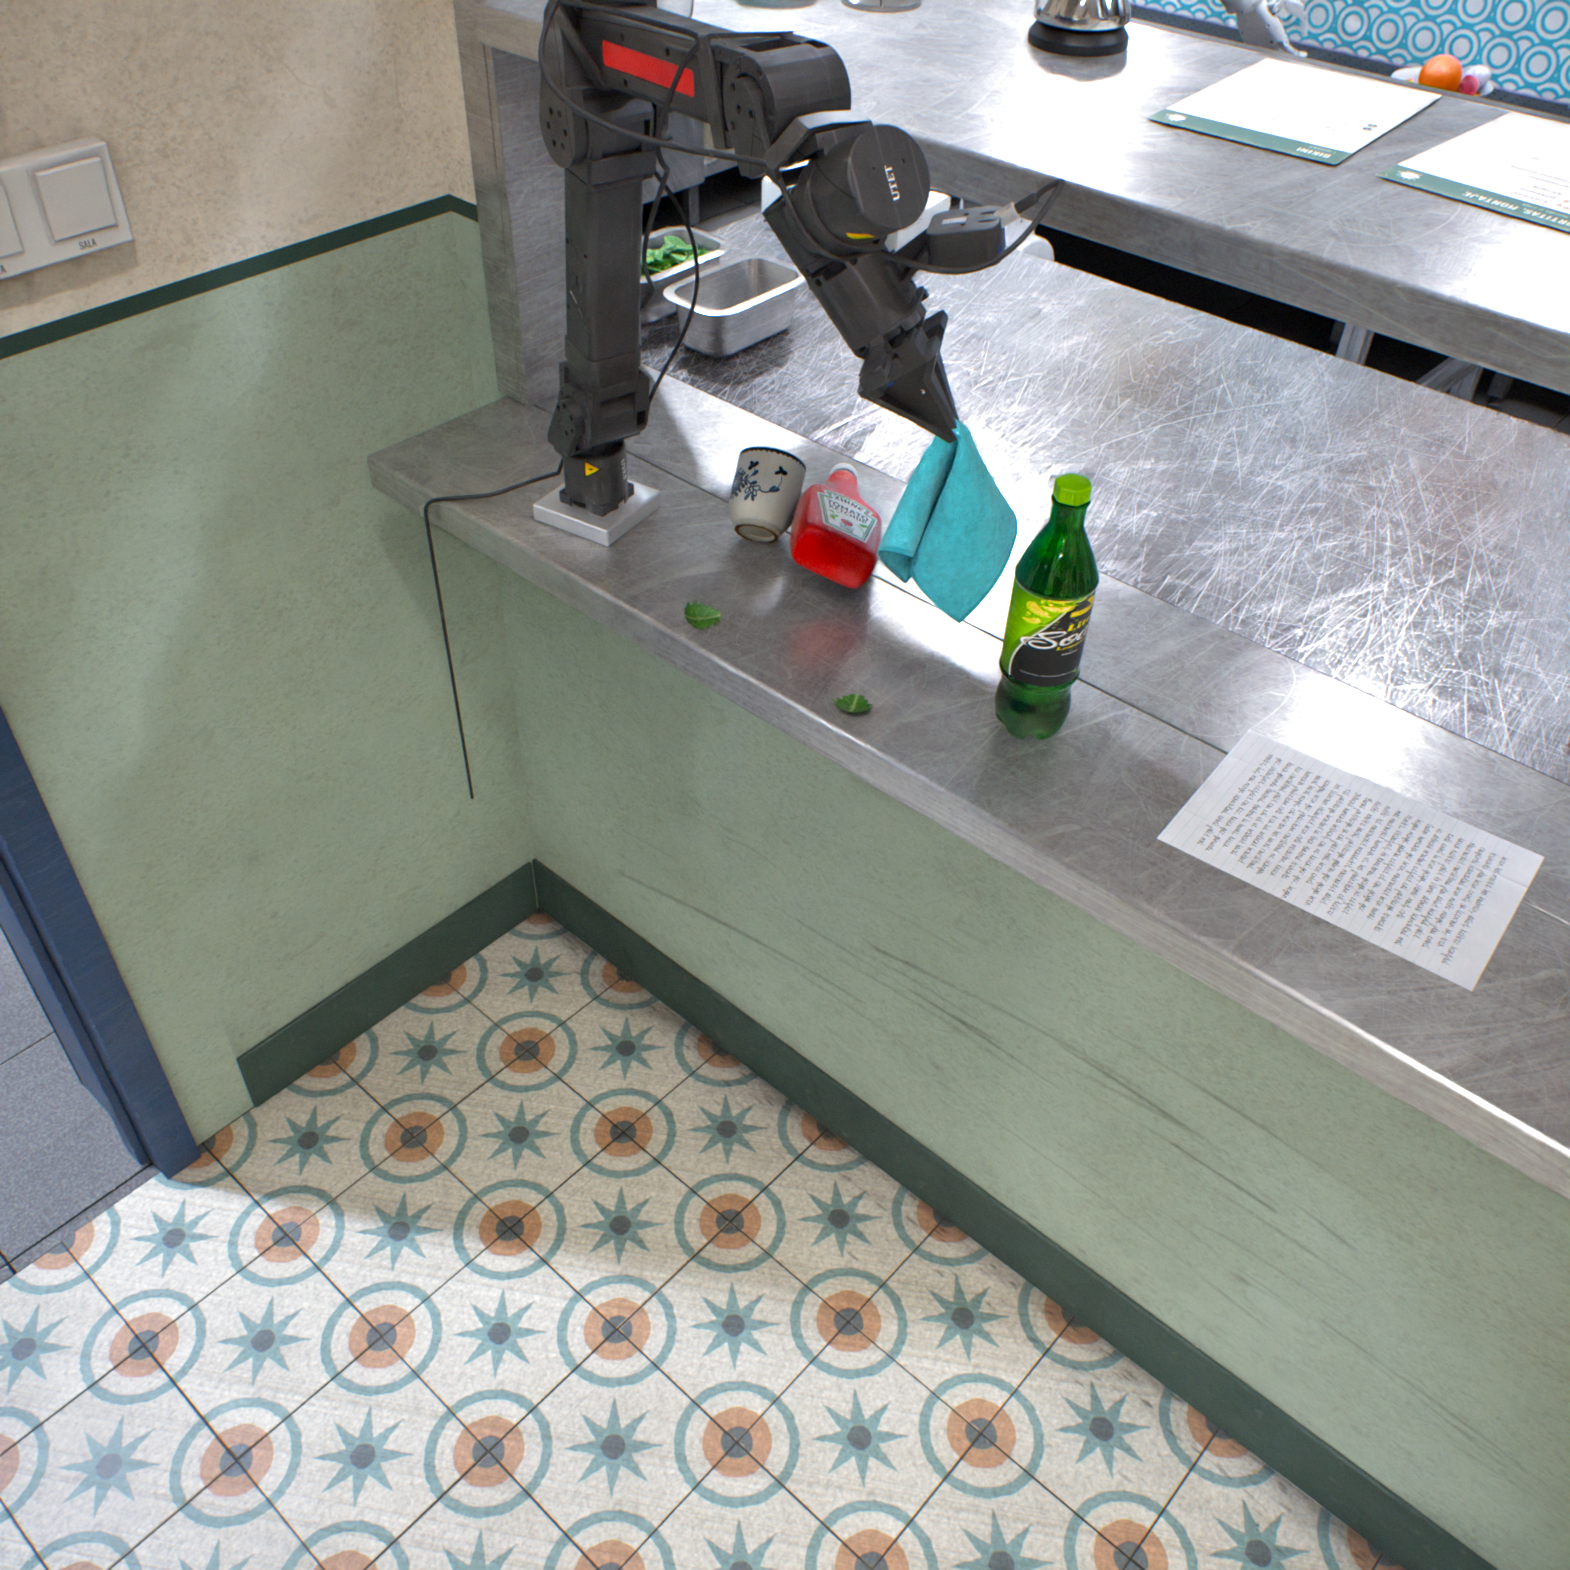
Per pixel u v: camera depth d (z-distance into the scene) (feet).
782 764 5.234
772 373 5.371
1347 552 4.522
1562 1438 4.220
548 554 4.432
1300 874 3.452
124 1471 5.225
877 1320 5.709
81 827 5.003
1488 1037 3.095
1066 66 3.821
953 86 3.674
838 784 5.059
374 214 4.716
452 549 5.695
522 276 4.830
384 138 4.612
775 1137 6.337
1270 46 8.943
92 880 5.148
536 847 7.032
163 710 5.027
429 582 5.687
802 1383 5.513
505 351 5.061
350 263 4.736
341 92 4.427
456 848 6.611
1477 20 9.893
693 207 13.794
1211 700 3.950
